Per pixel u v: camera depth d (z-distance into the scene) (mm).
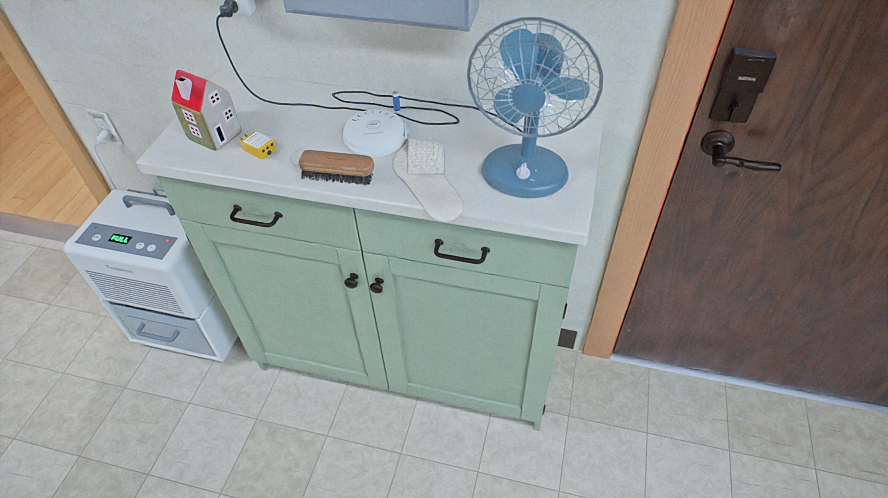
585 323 1845
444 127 1286
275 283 1505
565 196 1137
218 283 1557
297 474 1709
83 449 1775
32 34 1521
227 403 1861
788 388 1840
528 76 993
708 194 1372
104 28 1449
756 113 1197
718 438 1747
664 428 1771
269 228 1325
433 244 1227
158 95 1571
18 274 2230
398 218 1194
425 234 1210
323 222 1262
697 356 1829
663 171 1335
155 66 1499
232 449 1763
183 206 1344
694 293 1626
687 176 1350
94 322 2077
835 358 1680
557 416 1805
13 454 1770
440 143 1233
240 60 1419
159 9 1368
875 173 1230
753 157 1272
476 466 1711
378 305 1447
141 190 1902
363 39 1294
